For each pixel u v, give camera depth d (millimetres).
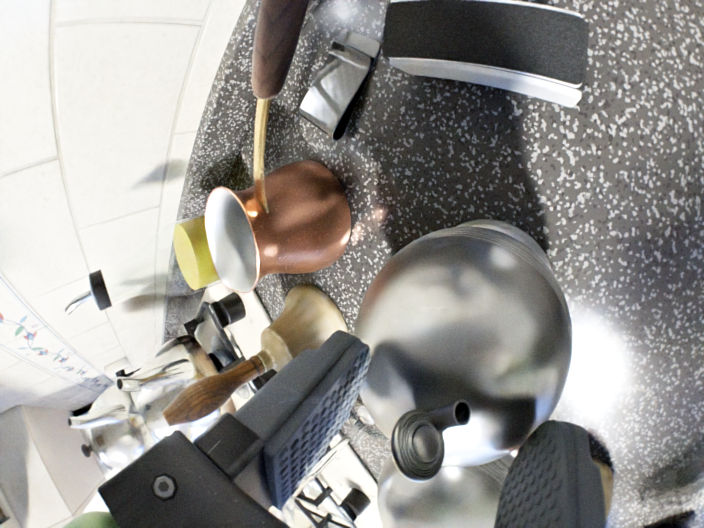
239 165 281
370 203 190
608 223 95
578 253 109
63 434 569
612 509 95
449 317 76
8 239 141
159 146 213
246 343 381
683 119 51
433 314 80
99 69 117
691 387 60
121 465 266
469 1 82
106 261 287
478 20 84
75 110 125
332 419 76
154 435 314
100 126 152
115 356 608
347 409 90
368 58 151
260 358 215
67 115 122
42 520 252
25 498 251
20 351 256
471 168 139
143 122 180
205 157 246
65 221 189
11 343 226
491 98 119
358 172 189
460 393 69
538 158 113
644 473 79
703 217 53
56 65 91
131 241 295
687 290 65
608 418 104
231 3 140
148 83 154
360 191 192
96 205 209
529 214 124
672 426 68
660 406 77
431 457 62
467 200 145
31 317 234
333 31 165
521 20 73
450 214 155
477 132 130
